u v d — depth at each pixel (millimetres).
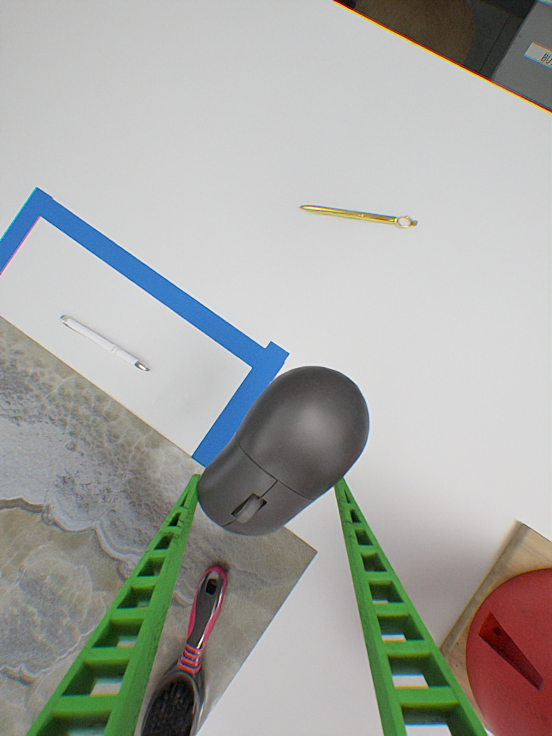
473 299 372
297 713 357
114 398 401
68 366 408
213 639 369
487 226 376
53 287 419
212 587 368
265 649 364
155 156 420
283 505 153
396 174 390
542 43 485
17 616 391
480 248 375
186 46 427
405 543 359
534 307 365
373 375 375
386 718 93
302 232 395
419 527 359
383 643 104
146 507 387
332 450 147
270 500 152
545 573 326
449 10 731
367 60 404
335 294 386
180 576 377
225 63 421
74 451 400
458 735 93
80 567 388
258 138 409
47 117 438
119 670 105
